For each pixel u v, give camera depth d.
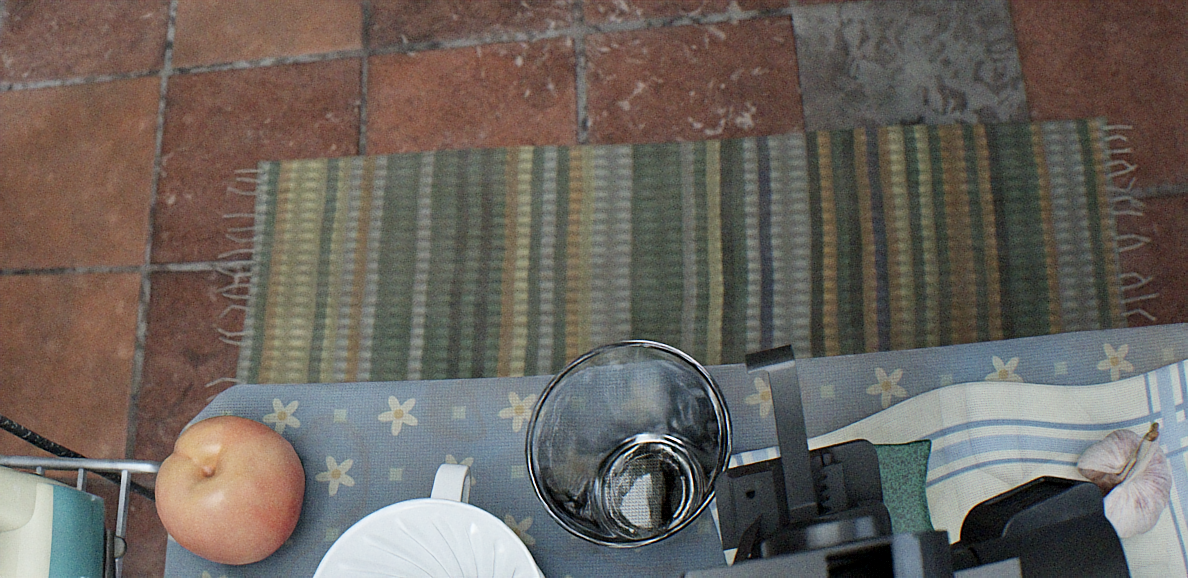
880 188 1.462
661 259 1.547
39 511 0.714
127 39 2.004
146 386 1.758
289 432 0.741
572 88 1.690
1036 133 1.396
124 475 0.779
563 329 1.563
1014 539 0.294
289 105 1.849
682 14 1.668
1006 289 1.343
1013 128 1.413
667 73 1.644
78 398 1.790
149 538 1.665
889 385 0.613
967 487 0.572
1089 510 0.334
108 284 1.845
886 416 0.606
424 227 1.692
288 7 1.915
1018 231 1.362
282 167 1.812
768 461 0.424
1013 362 0.587
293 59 1.879
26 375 1.836
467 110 1.738
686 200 1.563
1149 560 0.510
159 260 1.829
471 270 1.642
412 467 0.704
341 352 1.666
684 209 1.559
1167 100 1.330
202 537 0.664
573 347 1.548
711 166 1.566
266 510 0.663
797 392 0.403
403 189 1.726
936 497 0.578
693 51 1.641
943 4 1.516
